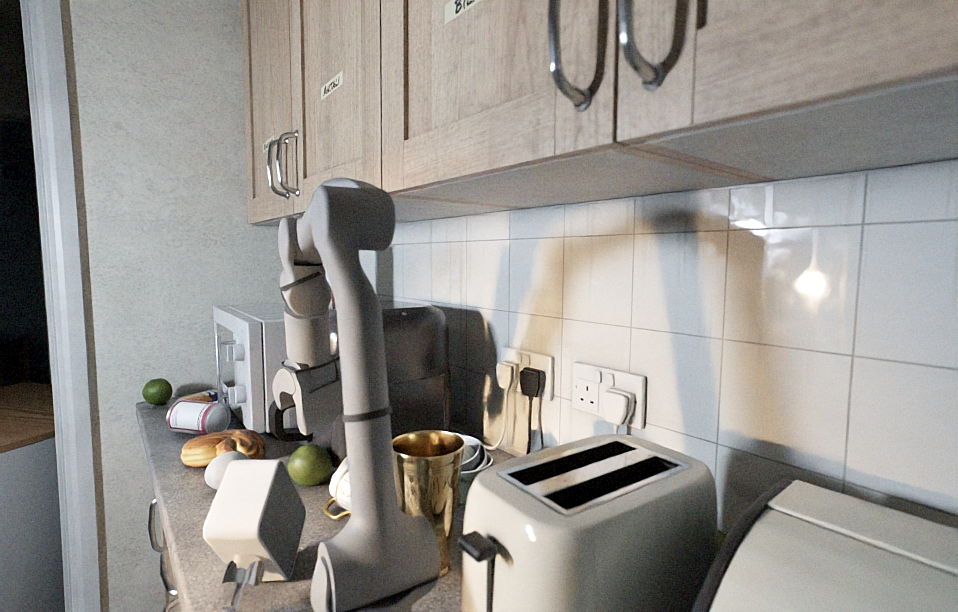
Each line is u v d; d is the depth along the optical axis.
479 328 1.105
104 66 1.277
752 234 0.636
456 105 0.621
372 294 0.491
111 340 1.324
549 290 0.929
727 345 0.669
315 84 1.001
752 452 0.649
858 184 0.546
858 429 0.556
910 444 0.522
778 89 0.324
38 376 4.791
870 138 0.404
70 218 1.244
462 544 0.423
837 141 0.414
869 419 0.548
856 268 0.550
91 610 1.331
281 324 1.098
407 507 0.604
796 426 0.606
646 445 0.573
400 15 0.704
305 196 1.055
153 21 1.334
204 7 1.406
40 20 1.189
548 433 0.949
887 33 0.279
